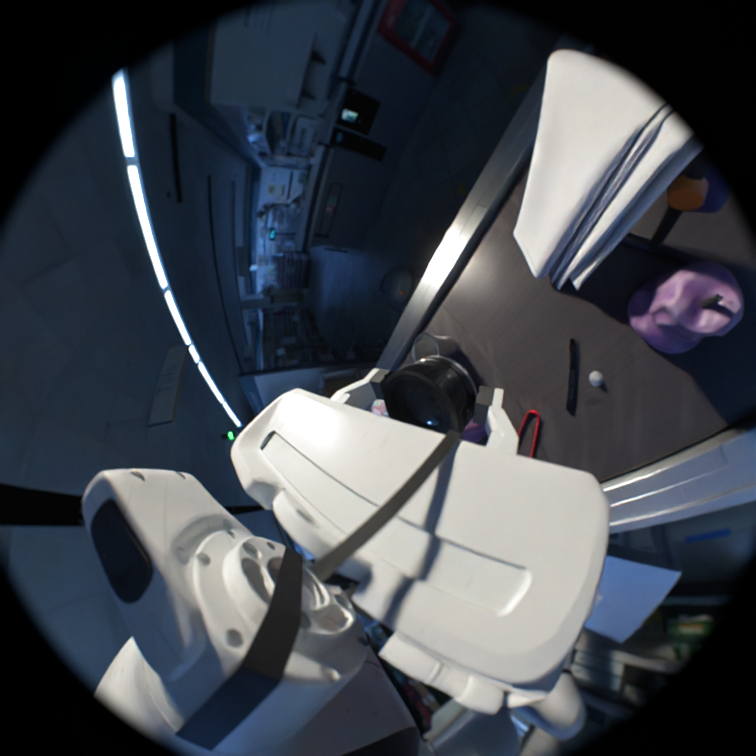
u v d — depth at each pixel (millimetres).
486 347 305
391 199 1382
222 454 3451
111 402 638
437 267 336
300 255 1880
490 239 224
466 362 354
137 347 1013
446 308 366
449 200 879
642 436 80
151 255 744
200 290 2671
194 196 1239
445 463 62
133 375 963
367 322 2410
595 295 115
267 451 97
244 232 4886
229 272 4758
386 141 796
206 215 1685
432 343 406
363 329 2545
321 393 1632
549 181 56
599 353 131
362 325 2551
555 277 149
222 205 2518
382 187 1318
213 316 3718
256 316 10455
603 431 133
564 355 180
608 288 96
